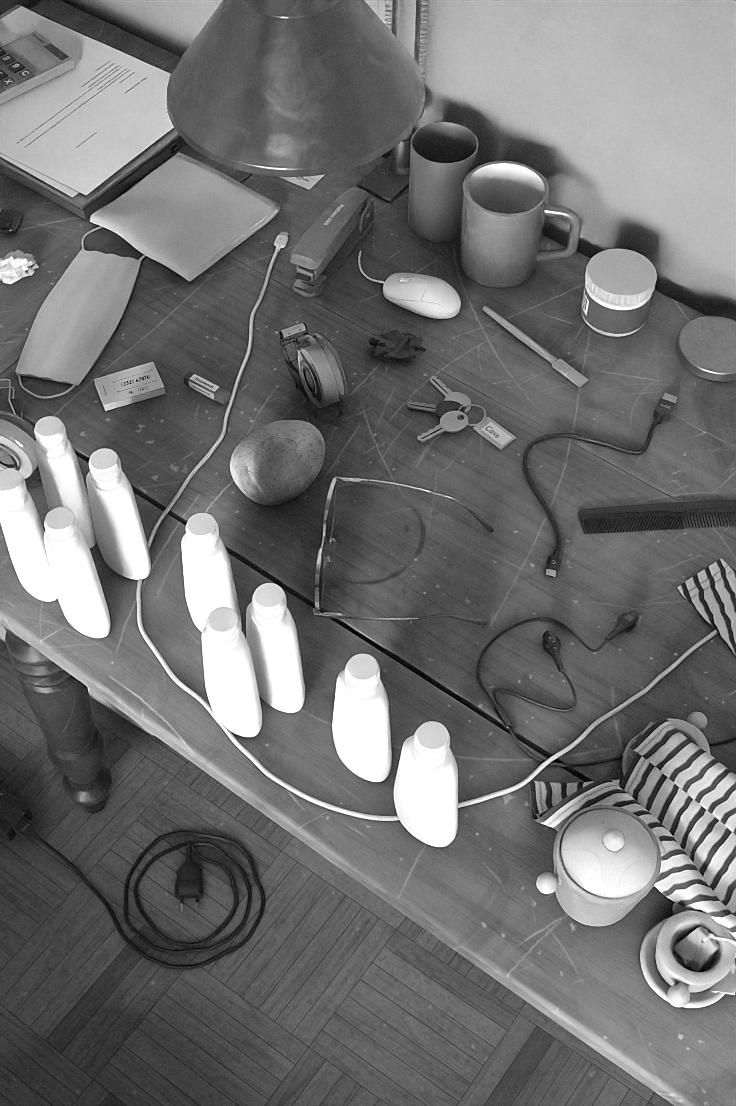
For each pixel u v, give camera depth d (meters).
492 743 1.092
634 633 1.153
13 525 1.089
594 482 1.247
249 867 1.807
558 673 1.130
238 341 1.346
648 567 1.193
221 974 1.723
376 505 1.230
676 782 1.025
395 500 1.233
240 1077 1.649
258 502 1.208
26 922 1.759
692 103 1.257
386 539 1.208
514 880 1.025
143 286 1.391
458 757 1.085
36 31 1.610
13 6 1.705
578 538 1.210
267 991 1.711
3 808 1.819
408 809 1.015
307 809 1.058
